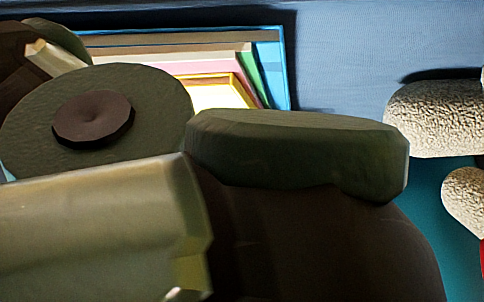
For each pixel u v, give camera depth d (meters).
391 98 0.771
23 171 0.061
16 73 0.069
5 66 0.070
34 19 0.078
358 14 0.651
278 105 0.793
